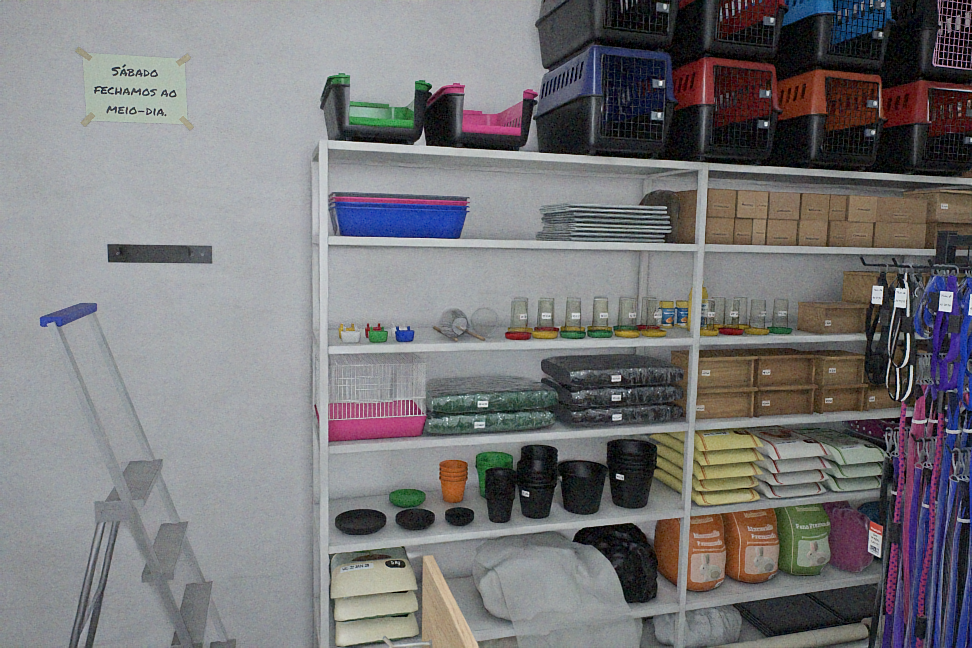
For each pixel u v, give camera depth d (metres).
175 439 2.441
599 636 2.516
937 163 2.634
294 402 2.543
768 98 2.385
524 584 2.444
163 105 2.320
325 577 2.213
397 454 2.672
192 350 2.427
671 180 2.877
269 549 2.573
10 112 2.202
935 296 1.500
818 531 2.838
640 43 2.260
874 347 3.264
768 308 3.076
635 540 2.683
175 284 2.389
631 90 2.568
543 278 2.764
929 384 1.592
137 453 2.411
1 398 2.278
